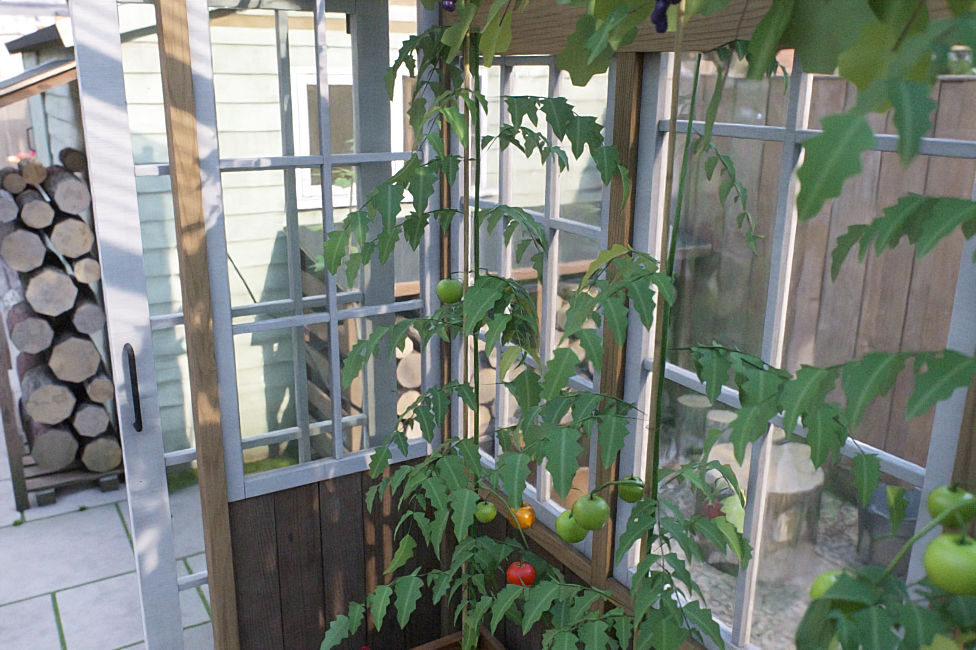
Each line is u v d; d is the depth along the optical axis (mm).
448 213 1559
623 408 1231
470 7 1382
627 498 1296
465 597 1774
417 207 1460
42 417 3584
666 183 1101
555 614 1617
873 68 756
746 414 934
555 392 1039
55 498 3664
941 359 792
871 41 756
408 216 1587
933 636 765
